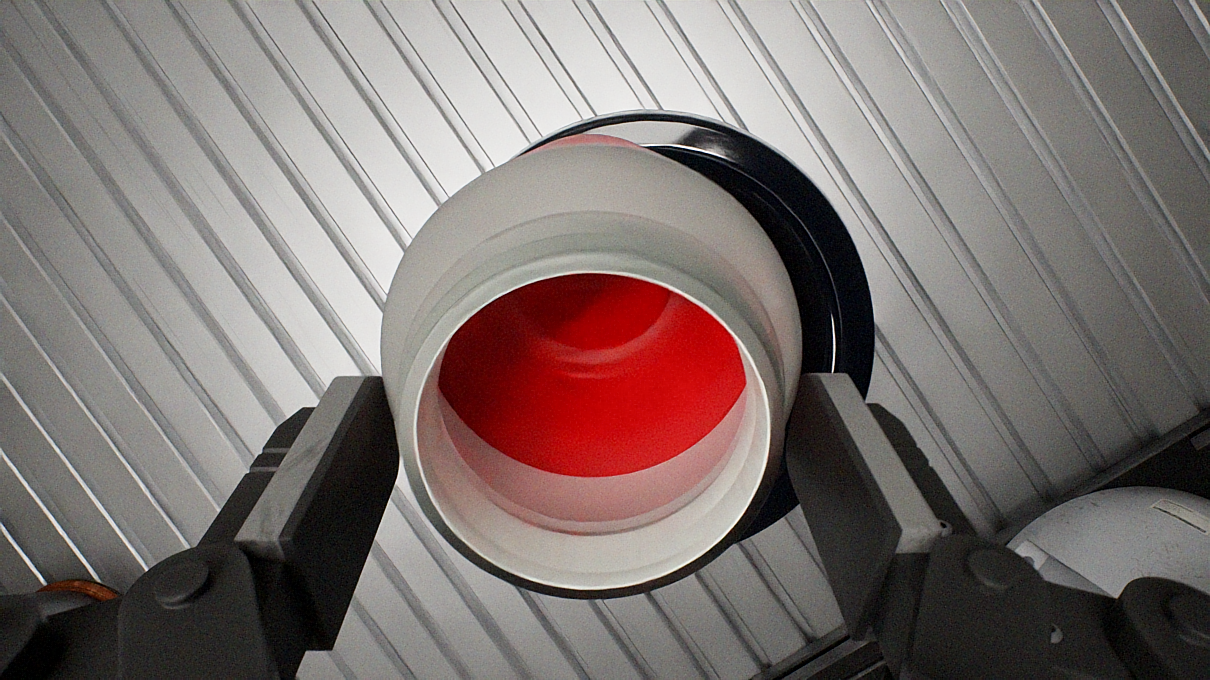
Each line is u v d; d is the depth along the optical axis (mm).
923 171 421
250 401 465
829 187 425
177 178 451
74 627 69
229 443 470
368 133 440
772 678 451
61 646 67
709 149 310
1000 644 63
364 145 441
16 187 459
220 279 457
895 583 79
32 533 487
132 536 490
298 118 441
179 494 476
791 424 115
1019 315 427
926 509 80
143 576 68
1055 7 405
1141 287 420
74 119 451
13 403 477
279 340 461
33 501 484
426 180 453
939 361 433
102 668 65
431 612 474
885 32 414
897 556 78
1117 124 410
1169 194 413
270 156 445
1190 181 411
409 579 473
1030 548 395
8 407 477
